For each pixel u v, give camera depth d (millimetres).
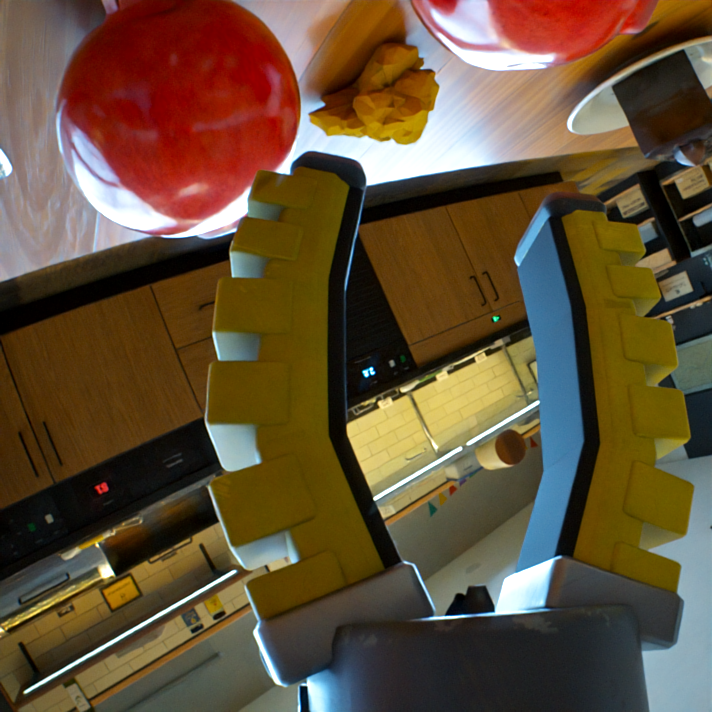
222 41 149
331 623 68
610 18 172
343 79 293
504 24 165
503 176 3538
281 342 83
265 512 72
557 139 591
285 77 172
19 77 157
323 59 264
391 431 3535
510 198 3523
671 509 94
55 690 2028
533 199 3657
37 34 145
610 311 107
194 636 2535
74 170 148
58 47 157
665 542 98
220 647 4958
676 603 86
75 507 1745
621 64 444
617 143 714
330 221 94
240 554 74
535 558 95
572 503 91
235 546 69
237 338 82
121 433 1909
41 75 164
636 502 93
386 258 2856
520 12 161
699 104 444
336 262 93
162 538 2368
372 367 2686
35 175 216
